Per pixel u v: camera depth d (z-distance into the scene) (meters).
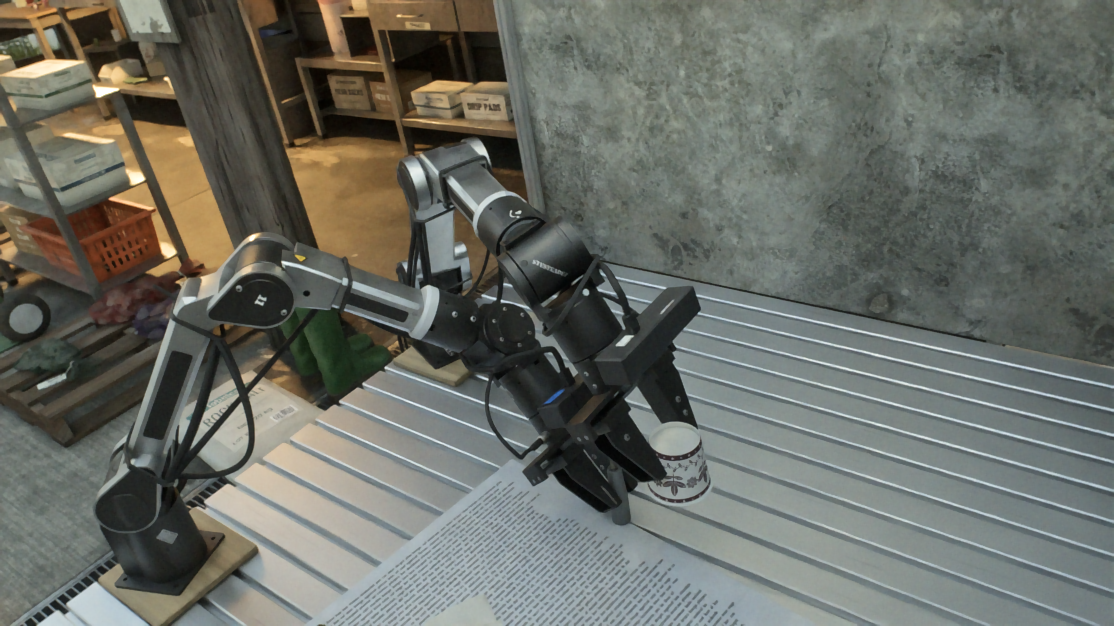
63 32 7.759
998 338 1.112
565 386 0.865
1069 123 0.939
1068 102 0.929
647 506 0.959
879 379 1.094
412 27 4.099
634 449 0.762
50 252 3.617
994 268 1.069
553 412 0.835
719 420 1.067
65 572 2.282
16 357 3.107
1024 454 0.941
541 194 1.479
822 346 1.167
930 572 0.828
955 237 1.080
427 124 4.425
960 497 0.902
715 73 1.167
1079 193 0.968
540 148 1.432
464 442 1.105
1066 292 1.031
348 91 5.060
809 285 1.246
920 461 0.955
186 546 0.948
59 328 3.257
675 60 1.194
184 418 2.634
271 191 2.805
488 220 0.801
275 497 1.069
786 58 1.096
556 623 0.841
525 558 0.920
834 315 1.226
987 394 1.034
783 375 1.127
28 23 6.447
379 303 0.857
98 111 6.713
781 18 1.074
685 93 1.211
